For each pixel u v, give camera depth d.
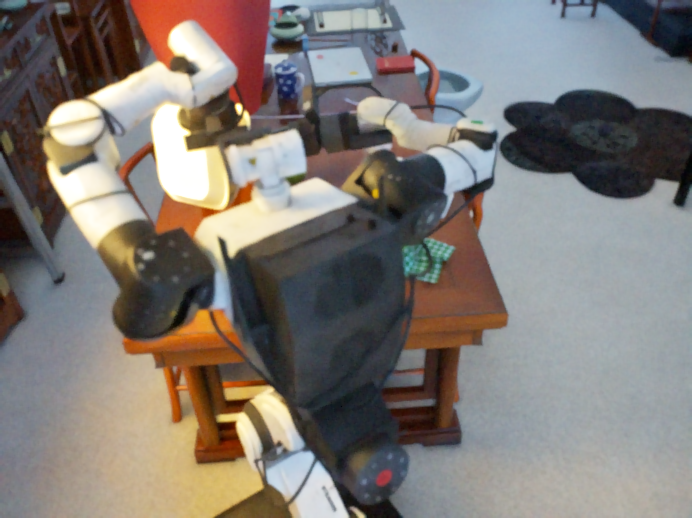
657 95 4.059
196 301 0.944
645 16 4.826
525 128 3.737
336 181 1.840
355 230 0.901
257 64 1.699
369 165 1.082
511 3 5.551
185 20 1.509
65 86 3.204
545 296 2.627
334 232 0.905
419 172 1.084
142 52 4.527
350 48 2.575
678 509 1.890
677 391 2.229
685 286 2.651
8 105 2.594
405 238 1.068
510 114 3.877
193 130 1.275
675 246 2.859
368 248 0.871
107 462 2.069
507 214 3.088
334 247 0.866
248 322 0.946
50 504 1.959
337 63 2.457
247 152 0.942
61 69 3.164
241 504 1.722
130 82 1.035
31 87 2.817
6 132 2.559
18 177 2.639
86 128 0.951
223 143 0.952
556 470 2.002
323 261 0.838
